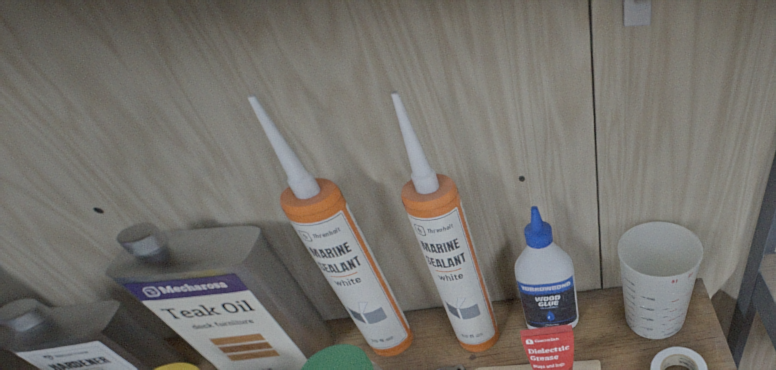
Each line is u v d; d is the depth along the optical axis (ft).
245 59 1.308
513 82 1.454
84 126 1.379
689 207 1.911
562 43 1.395
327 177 1.587
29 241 1.609
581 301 2.114
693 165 1.769
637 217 1.909
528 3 1.307
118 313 1.619
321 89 1.388
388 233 1.785
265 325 1.654
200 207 1.601
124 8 1.200
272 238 1.726
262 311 1.609
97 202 1.542
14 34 1.210
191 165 1.496
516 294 2.123
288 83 1.365
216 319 1.600
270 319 1.641
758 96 1.607
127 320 1.650
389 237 1.799
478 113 1.508
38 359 1.564
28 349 1.532
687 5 1.371
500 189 1.721
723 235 2.049
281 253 1.779
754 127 1.691
